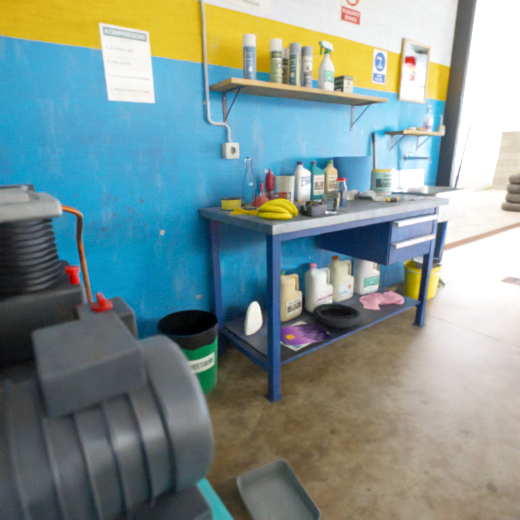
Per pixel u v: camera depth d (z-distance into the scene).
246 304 2.234
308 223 1.488
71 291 0.798
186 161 1.786
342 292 2.360
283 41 1.950
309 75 1.882
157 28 1.561
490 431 1.454
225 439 1.455
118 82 1.519
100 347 0.376
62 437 0.344
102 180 1.577
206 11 1.668
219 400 1.698
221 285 2.088
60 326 0.426
